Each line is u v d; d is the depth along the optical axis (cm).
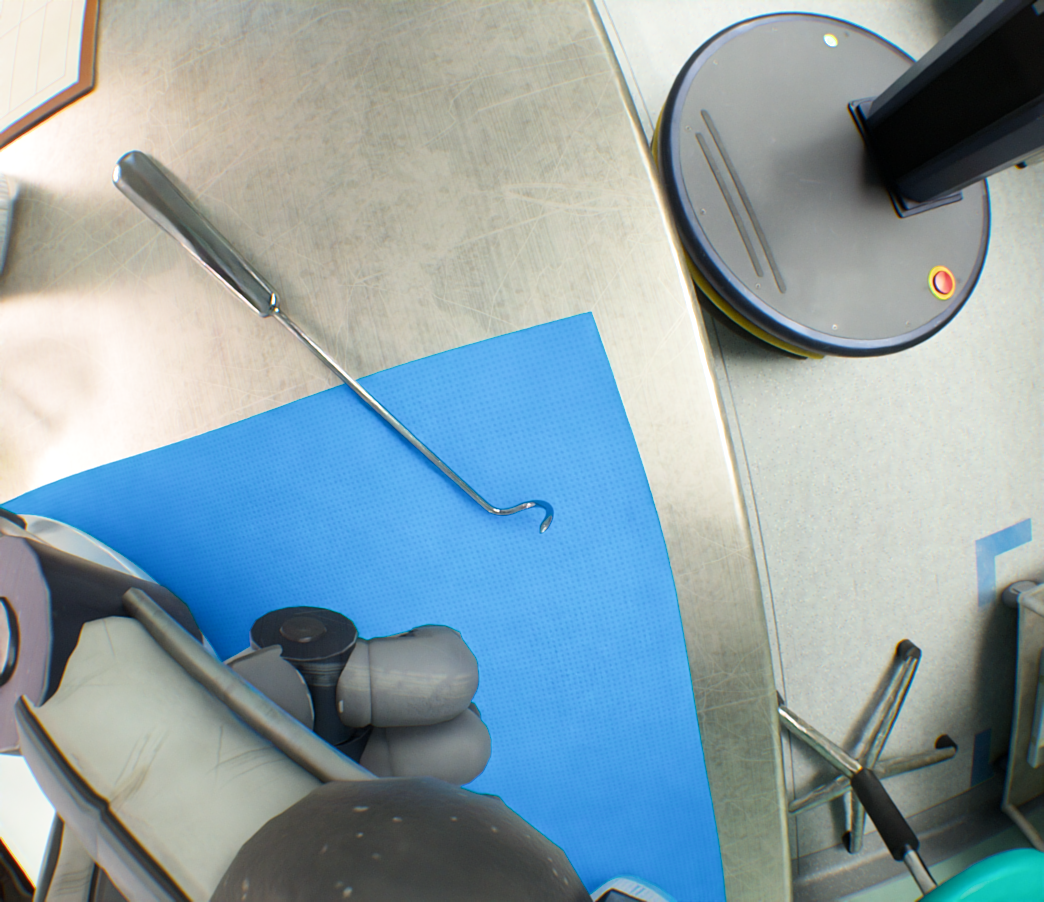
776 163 77.9
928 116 59.5
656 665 21.9
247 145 21.1
